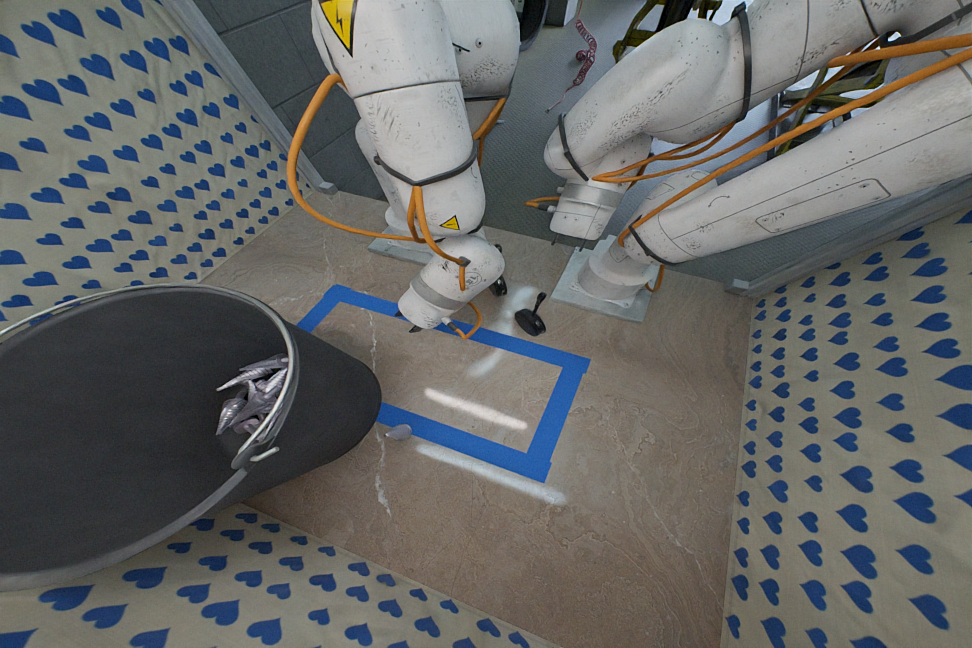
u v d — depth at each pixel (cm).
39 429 27.7
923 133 15.2
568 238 162.5
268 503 41.1
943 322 29.5
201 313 33.5
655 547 38.9
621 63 23.7
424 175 22.0
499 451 44.6
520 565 37.9
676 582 37.2
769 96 23.0
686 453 44.6
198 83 46.7
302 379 25.8
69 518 24.4
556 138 30.4
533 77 258.8
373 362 51.6
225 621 24.2
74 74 36.5
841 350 37.6
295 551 35.1
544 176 189.6
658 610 35.9
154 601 23.9
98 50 37.2
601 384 49.9
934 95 14.5
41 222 39.3
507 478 42.8
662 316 56.6
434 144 20.5
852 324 37.9
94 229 43.9
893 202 179.1
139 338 32.8
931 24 17.1
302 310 56.8
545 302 58.0
